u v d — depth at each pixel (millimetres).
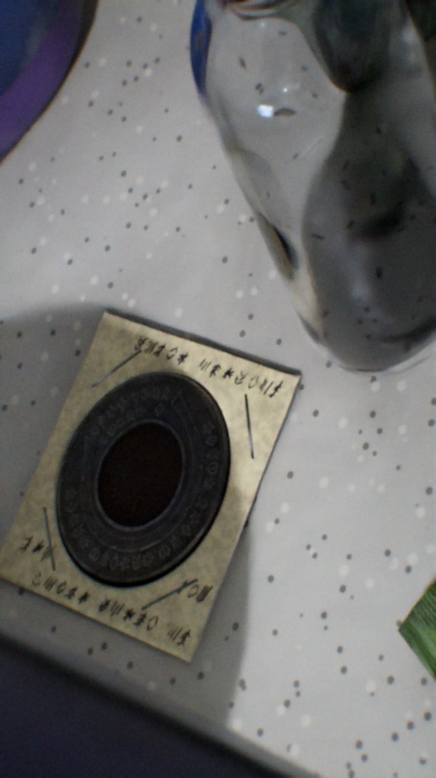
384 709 318
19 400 379
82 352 378
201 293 373
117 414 364
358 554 333
